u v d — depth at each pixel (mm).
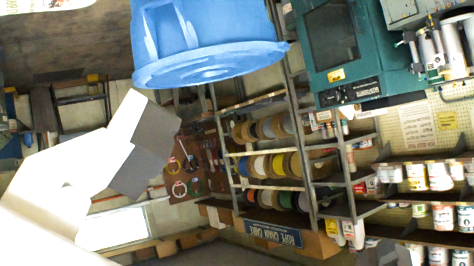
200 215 6079
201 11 1428
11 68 3708
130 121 82
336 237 3040
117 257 5253
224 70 1780
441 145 2481
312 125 3180
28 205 55
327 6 2633
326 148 2971
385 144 2883
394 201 2696
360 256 126
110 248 5549
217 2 1442
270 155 3971
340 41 2560
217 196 6052
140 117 85
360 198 3289
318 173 3358
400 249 116
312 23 2679
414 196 2641
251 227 4193
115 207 5590
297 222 3625
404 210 2858
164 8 1466
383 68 2063
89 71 4803
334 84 2404
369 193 3046
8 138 4138
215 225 5591
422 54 1850
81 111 5506
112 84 5768
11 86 4458
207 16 1429
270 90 4274
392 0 1954
